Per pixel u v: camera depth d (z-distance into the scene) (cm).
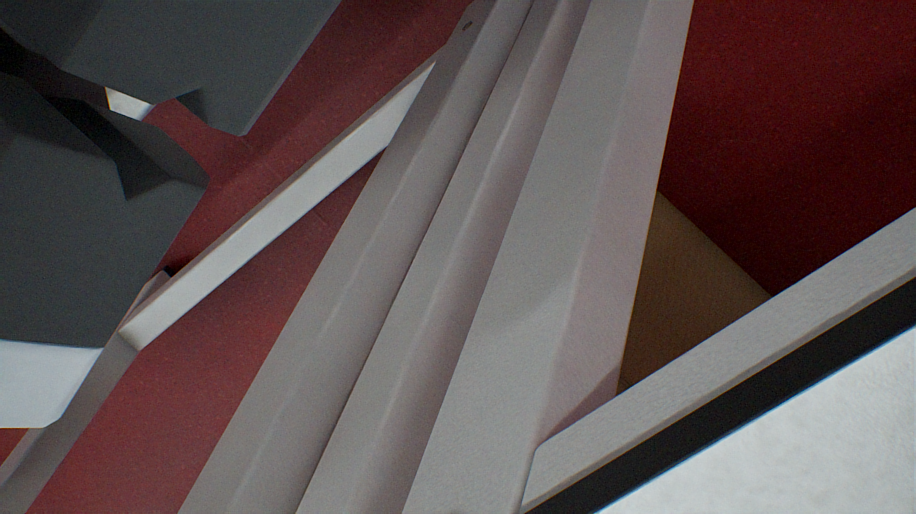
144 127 7.2
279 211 124.4
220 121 6.6
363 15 128.9
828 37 120.7
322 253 142.6
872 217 127.9
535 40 92.5
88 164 6.0
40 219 6.0
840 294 35.5
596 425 40.3
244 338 149.9
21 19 5.6
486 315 54.9
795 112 124.6
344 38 130.5
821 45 121.2
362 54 130.9
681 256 125.7
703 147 128.1
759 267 132.8
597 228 54.2
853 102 123.0
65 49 5.5
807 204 128.6
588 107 67.0
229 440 70.2
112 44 5.7
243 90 6.6
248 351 150.7
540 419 43.8
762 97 124.6
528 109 83.6
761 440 33.4
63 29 5.6
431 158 91.4
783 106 124.6
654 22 72.6
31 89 6.4
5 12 5.7
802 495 33.9
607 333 50.1
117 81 5.9
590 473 37.3
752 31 121.9
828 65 121.9
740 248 132.2
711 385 36.9
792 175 127.5
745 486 34.1
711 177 129.3
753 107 125.2
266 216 125.0
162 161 6.8
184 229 144.8
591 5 84.3
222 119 6.6
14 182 5.7
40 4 5.6
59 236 6.2
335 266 82.6
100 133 6.7
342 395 71.4
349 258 81.4
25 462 119.0
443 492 44.7
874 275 34.9
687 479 34.4
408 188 87.2
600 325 50.0
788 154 126.6
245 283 146.4
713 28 122.5
